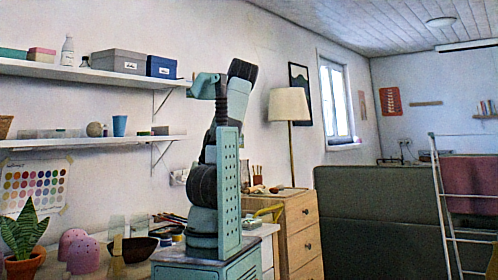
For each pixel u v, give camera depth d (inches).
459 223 95.29
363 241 103.48
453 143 218.26
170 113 95.74
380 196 105.50
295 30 167.12
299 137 150.58
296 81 156.98
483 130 212.52
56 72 65.44
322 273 100.09
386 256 99.99
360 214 107.00
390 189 104.66
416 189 101.54
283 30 157.38
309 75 170.06
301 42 169.89
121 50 76.51
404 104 236.02
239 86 52.10
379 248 101.21
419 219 99.63
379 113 242.16
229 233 39.28
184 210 93.28
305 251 95.09
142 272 50.47
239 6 132.70
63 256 56.28
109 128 80.41
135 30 91.59
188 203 94.82
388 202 104.17
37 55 63.63
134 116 86.38
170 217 80.71
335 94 213.56
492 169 82.48
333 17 161.12
